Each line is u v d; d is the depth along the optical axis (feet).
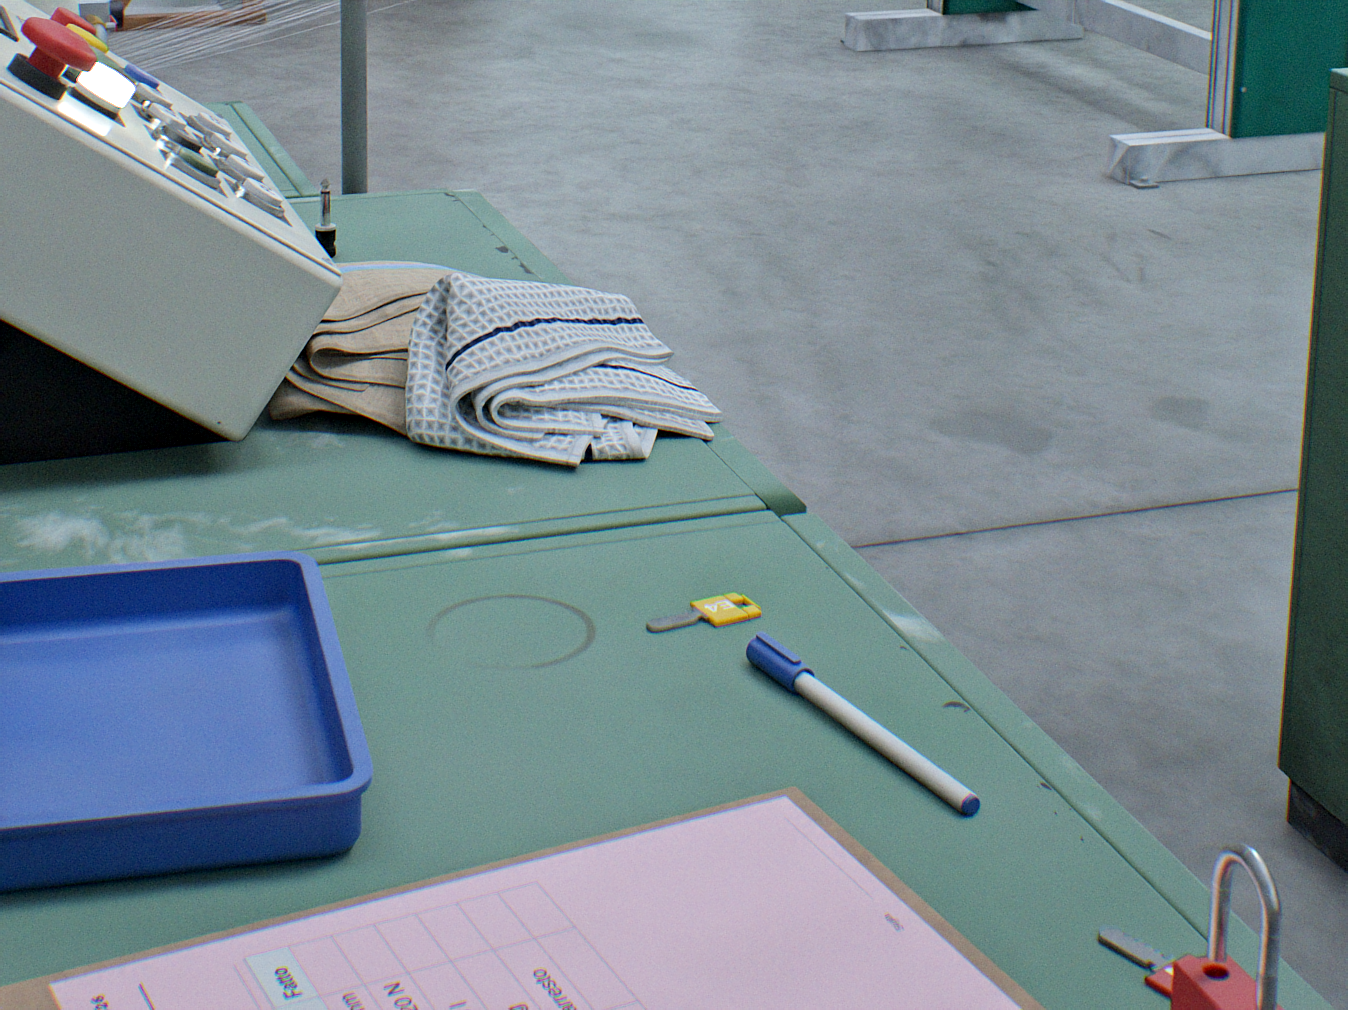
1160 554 11.044
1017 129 18.917
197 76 20.215
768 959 2.623
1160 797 8.910
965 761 3.077
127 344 3.854
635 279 14.955
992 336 14.011
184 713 3.135
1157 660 9.999
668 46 21.727
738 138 18.478
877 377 13.295
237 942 2.636
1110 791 8.946
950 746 3.114
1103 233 16.129
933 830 2.911
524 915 2.698
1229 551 11.090
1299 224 16.426
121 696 3.178
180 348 3.884
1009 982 2.591
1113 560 10.969
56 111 3.761
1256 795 8.937
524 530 3.761
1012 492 11.729
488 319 4.137
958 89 20.247
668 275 15.047
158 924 2.687
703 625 3.446
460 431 4.046
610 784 3.004
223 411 3.928
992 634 10.208
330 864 2.814
